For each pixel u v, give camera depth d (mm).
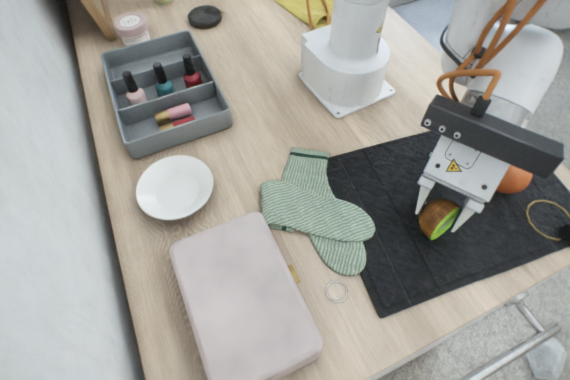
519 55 381
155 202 514
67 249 369
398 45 727
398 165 555
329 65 575
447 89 655
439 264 467
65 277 340
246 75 678
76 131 575
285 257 478
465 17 378
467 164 417
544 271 464
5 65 385
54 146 446
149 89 655
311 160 557
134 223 507
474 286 454
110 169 560
